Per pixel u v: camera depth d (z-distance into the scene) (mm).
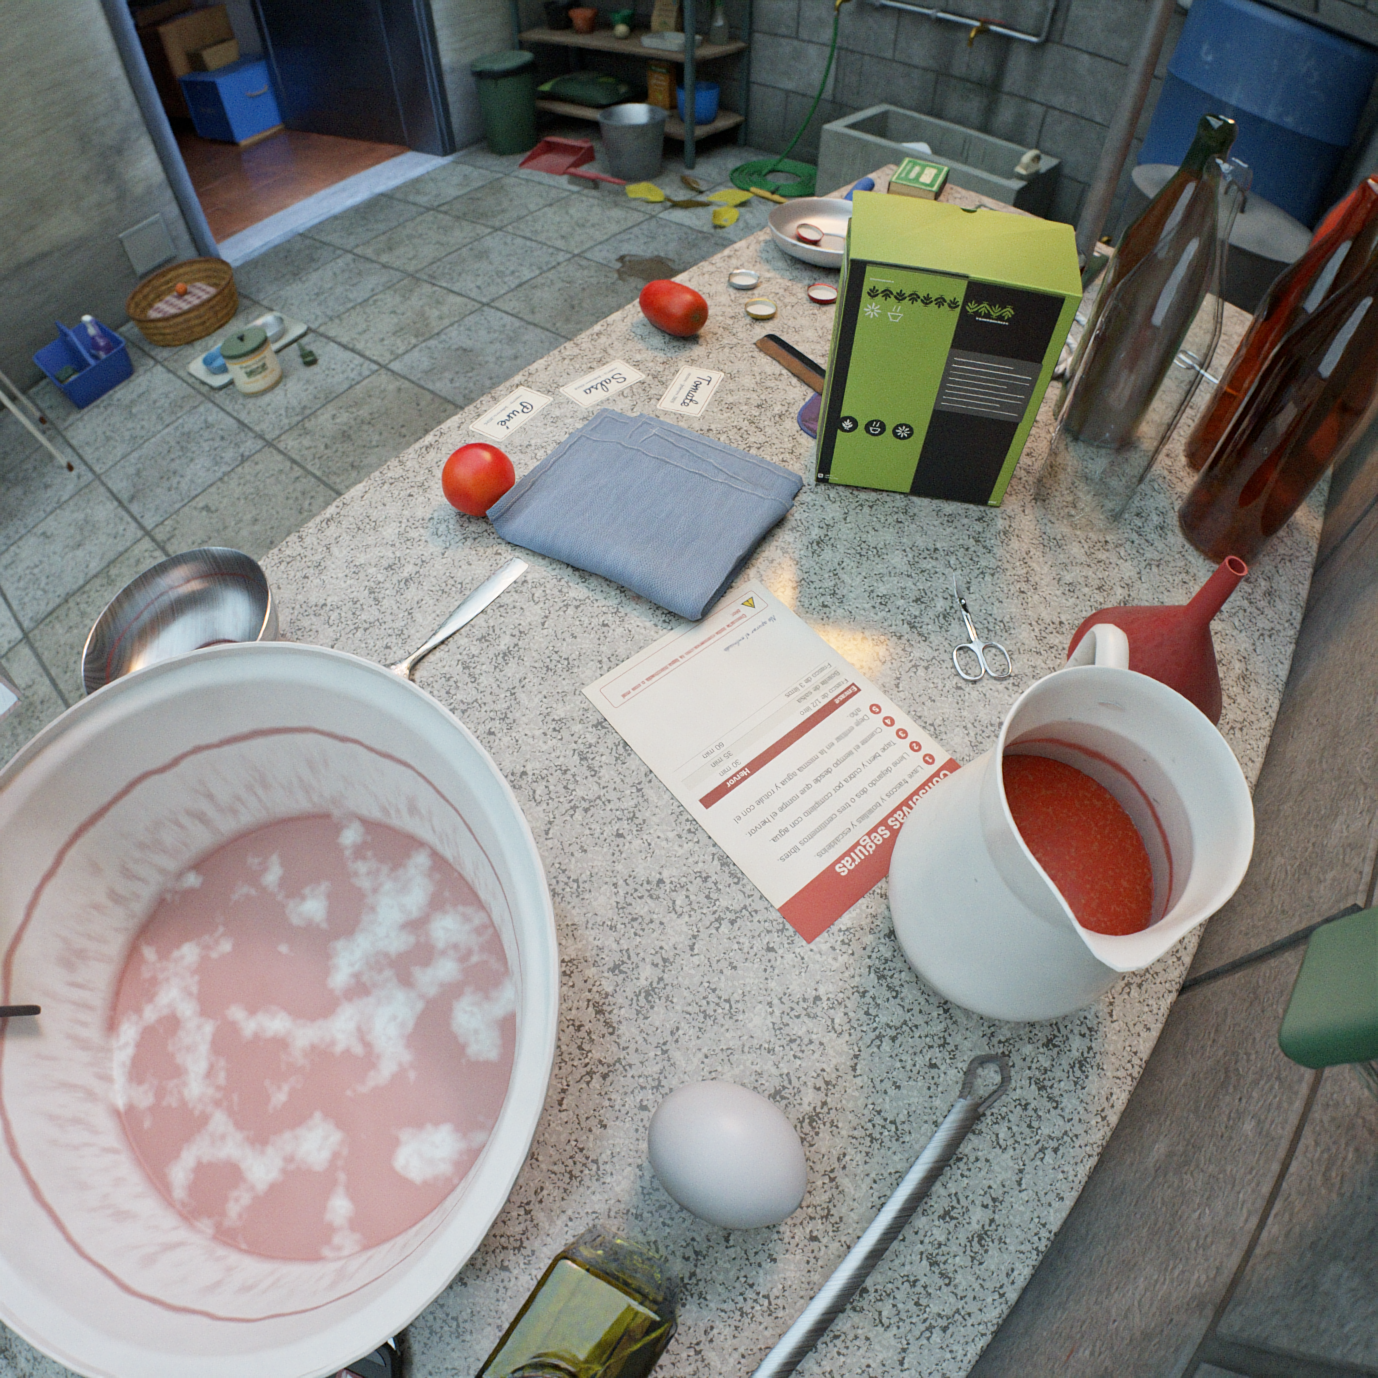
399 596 532
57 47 1510
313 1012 375
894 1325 300
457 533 564
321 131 3249
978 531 566
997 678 493
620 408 642
